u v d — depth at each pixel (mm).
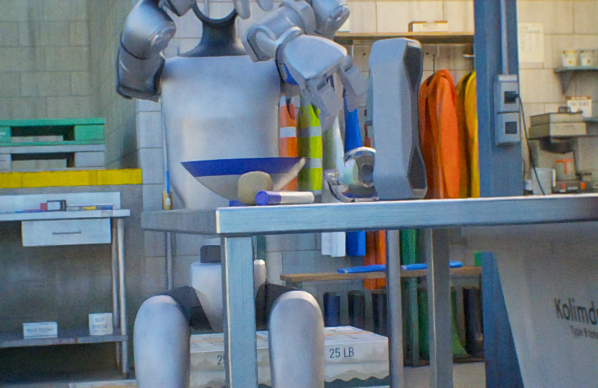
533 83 8071
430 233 2170
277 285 2378
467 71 7991
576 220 1465
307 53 2041
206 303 2349
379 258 7494
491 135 5423
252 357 1407
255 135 2330
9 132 7555
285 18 2088
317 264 7827
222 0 7709
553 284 1950
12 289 7498
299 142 7700
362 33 7423
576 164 8127
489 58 5419
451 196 7448
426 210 1431
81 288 7570
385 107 1774
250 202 1837
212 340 4498
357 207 1417
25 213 6907
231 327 1402
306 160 2000
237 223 1393
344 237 7377
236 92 2323
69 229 6978
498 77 5380
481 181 5524
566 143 7650
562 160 7666
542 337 2029
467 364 7175
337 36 7405
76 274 7564
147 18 2182
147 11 2185
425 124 7790
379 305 7267
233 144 2327
